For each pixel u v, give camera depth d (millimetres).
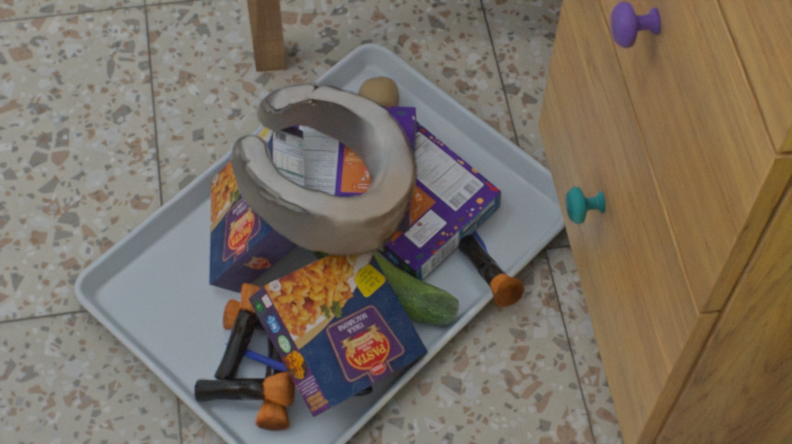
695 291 932
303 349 1195
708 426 1129
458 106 1436
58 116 1447
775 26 734
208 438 1252
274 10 1398
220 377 1261
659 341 1037
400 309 1268
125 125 1443
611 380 1205
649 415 1094
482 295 1333
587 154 1186
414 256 1319
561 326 1325
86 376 1283
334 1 1544
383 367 1232
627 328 1126
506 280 1281
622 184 1084
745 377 1043
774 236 837
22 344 1300
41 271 1344
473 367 1298
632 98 1025
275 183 1197
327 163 1330
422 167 1366
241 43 1507
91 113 1450
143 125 1443
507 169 1423
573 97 1210
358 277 1257
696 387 1044
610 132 1100
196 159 1421
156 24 1519
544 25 1533
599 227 1177
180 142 1433
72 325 1312
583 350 1311
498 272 1301
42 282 1337
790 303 932
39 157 1418
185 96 1466
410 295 1293
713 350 984
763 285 899
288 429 1258
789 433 1182
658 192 991
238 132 1441
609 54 1073
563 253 1370
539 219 1390
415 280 1308
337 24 1526
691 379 1028
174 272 1346
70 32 1510
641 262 1058
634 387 1129
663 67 939
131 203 1390
